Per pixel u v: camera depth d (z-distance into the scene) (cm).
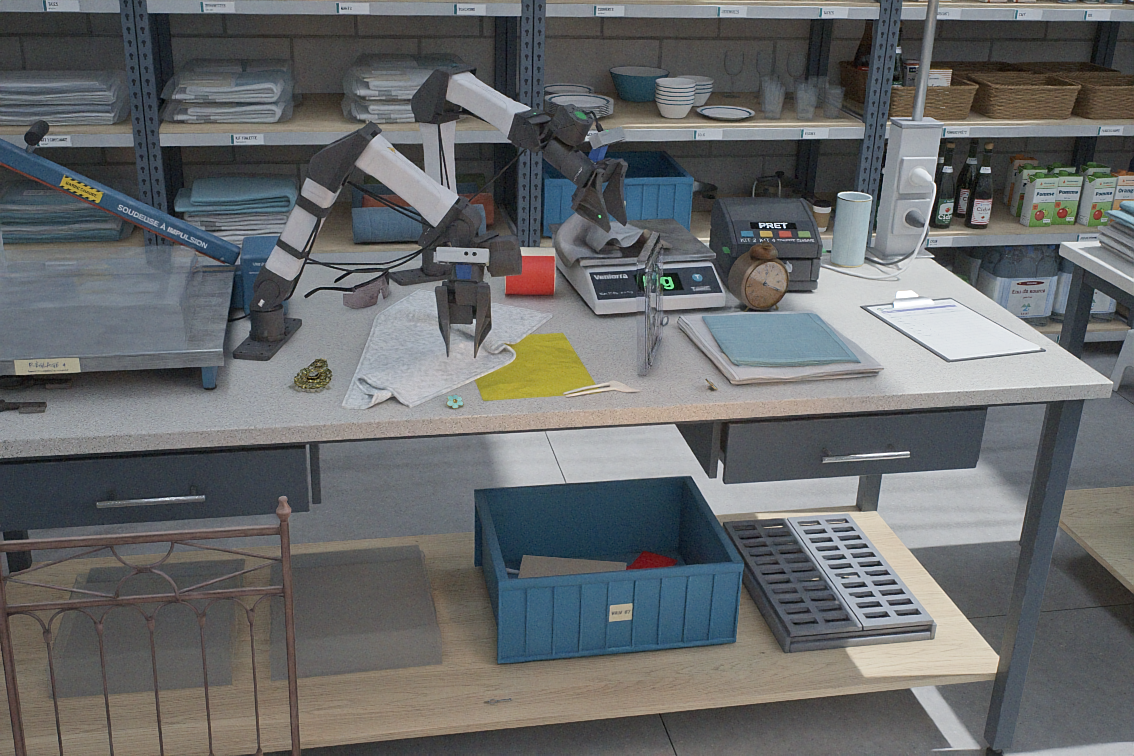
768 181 477.1
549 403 215.9
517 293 264.7
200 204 401.6
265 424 204.6
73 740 236.8
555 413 213.1
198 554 298.9
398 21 448.5
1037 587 252.6
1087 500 338.8
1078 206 484.1
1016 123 442.8
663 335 247.5
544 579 255.4
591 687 256.8
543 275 261.4
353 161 218.1
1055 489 243.8
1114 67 509.3
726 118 427.0
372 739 241.9
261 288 229.8
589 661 264.9
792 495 378.2
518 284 262.0
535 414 212.4
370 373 219.7
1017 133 444.2
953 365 238.0
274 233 411.8
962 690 292.6
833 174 503.9
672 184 432.2
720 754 269.2
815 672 264.0
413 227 417.4
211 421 205.0
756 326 245.0
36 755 232.7
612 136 240.4
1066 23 497.7
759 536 309.9
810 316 250.4
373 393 212.1
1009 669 260.0
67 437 198.2
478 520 291.2
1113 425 432.7
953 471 396.4
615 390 221.9
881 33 419.9
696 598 265.2
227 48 440.9
